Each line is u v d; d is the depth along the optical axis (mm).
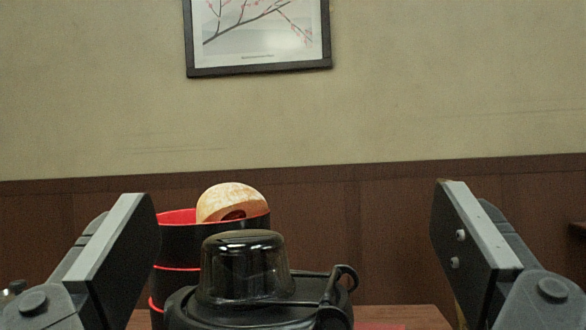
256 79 1587
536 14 1488
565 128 1488
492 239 89
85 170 1660
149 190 1631
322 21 1533
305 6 1551
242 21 1574
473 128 1517
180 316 135
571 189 1485
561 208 1490
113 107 1643
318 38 1549
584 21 1474
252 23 1571
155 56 1622
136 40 1628
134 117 1636
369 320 698
